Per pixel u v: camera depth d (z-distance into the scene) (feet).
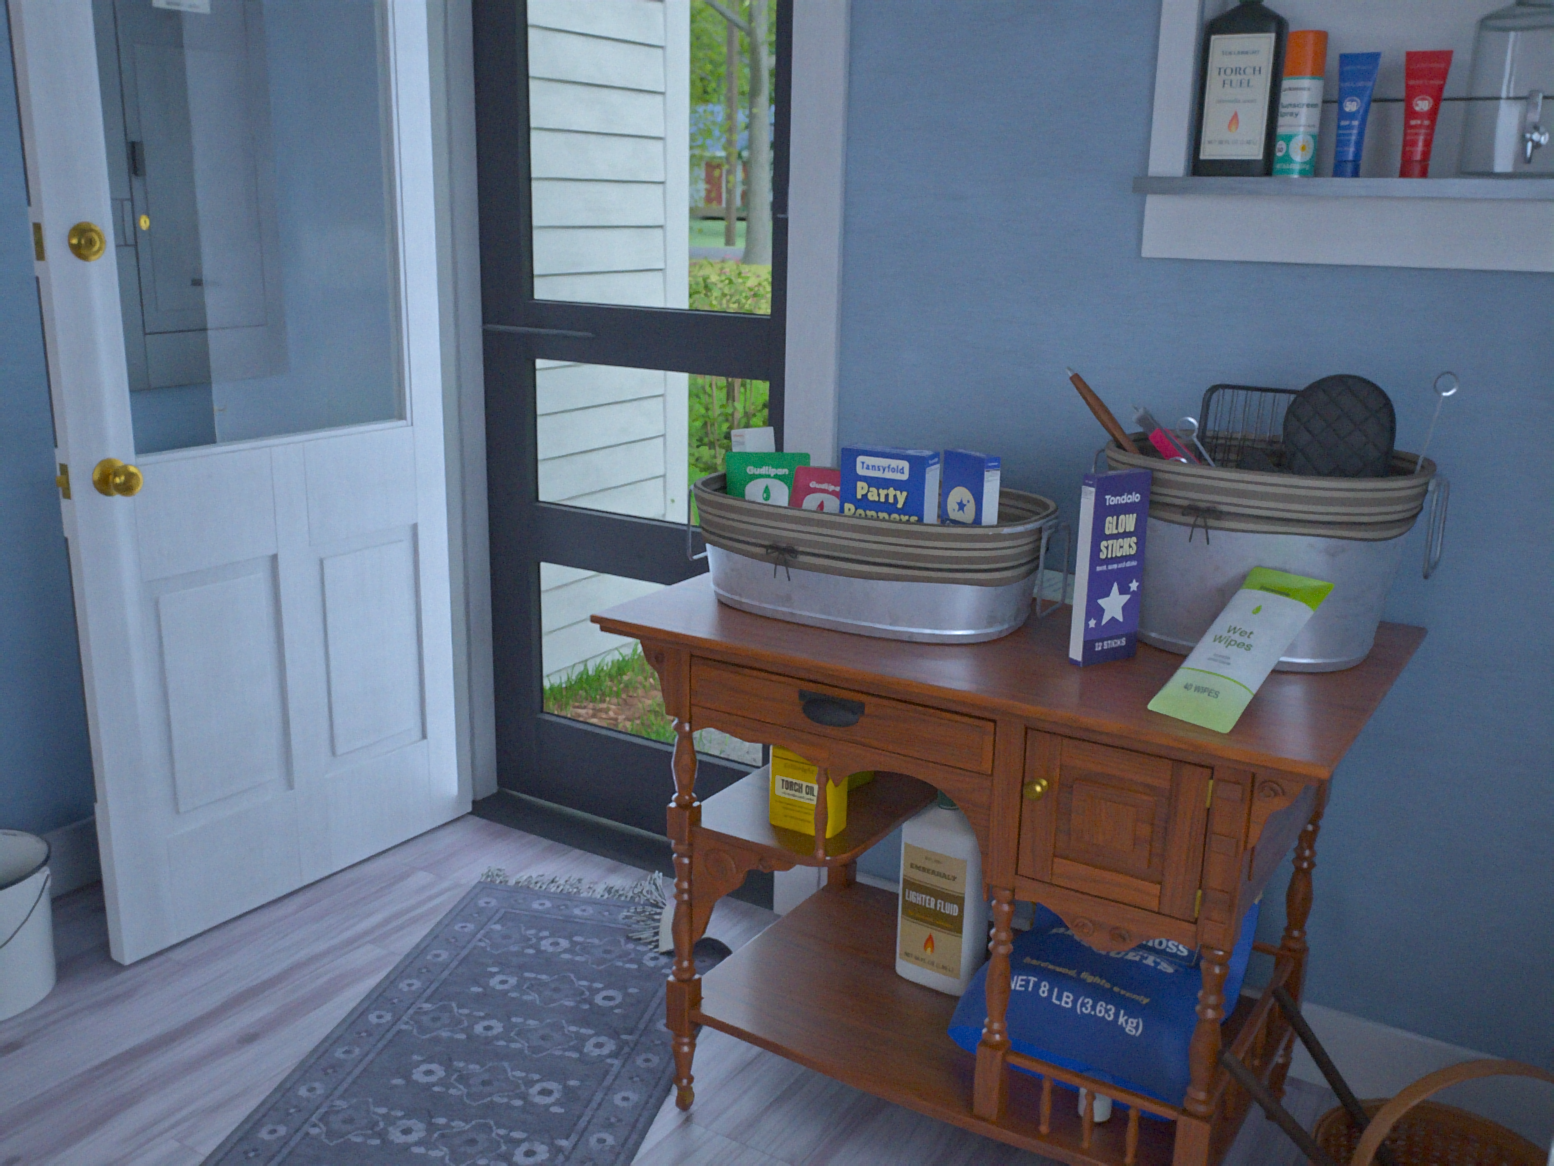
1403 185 6.005
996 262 7.222
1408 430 6.362
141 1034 7.419
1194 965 6.533
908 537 5.718
